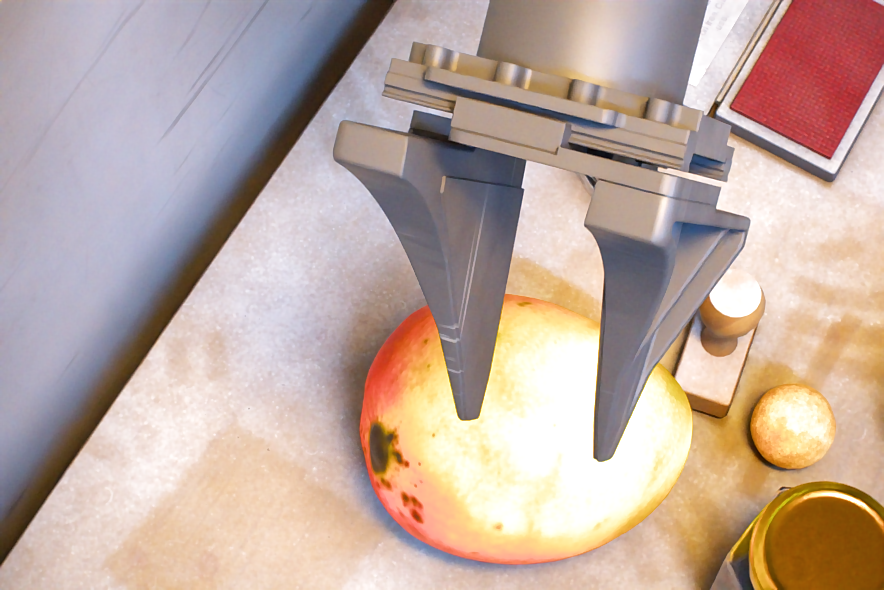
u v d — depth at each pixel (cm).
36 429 90.8
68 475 90.5
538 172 98.0
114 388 98.0
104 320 92.2
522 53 49.5
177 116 88.4
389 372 83.2
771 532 78.8
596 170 46.4
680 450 84.4
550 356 81.7
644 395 82.8
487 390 80.6
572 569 89.0
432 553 89.2
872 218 97.2
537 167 98.1
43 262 82.4
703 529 90.0
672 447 83.6
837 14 100.8
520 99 47.0
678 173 98.1
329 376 92.9
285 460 91.0
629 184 46.1
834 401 92.9
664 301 53.5
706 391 90.6
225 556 88.9
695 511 90.3
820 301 95.2
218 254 95.7
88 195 83.5
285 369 93.0
